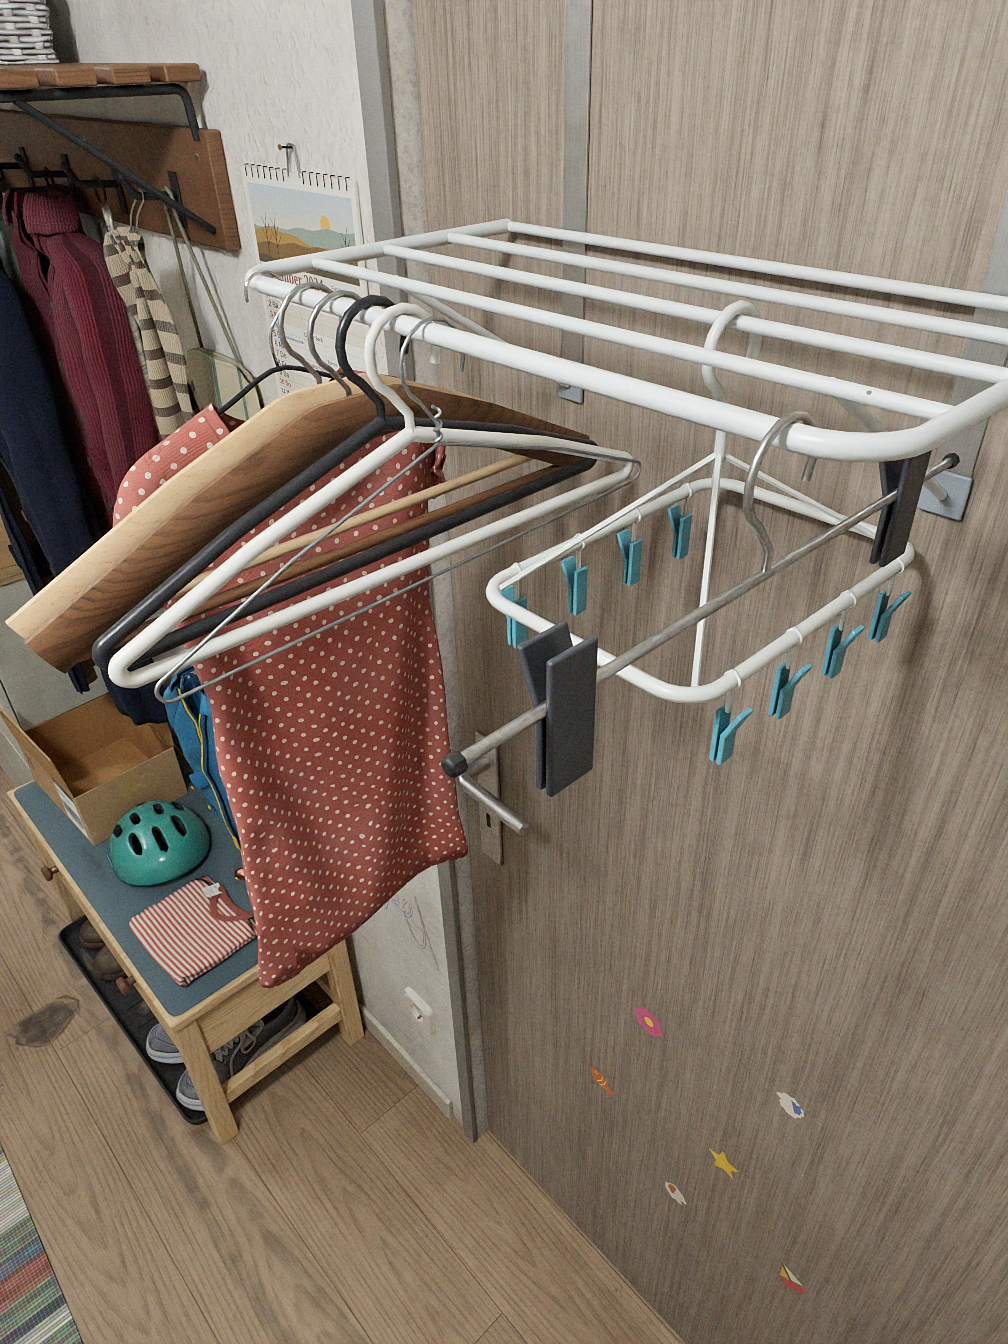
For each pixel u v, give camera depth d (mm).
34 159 1339
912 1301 987
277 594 548
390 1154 1790
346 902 916
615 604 870
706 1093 1126
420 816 963
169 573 531
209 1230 1682
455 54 735
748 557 727
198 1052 1641
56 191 1287
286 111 881
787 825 822
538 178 725
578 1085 1402
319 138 861
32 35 1063
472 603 1055
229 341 1139
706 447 713
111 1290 1605
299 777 810
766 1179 1106
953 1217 879
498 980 1463
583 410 794
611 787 1002
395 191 811
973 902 705
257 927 828
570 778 335
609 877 1083
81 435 1494
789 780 797
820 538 408
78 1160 1793
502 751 1147
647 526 796
